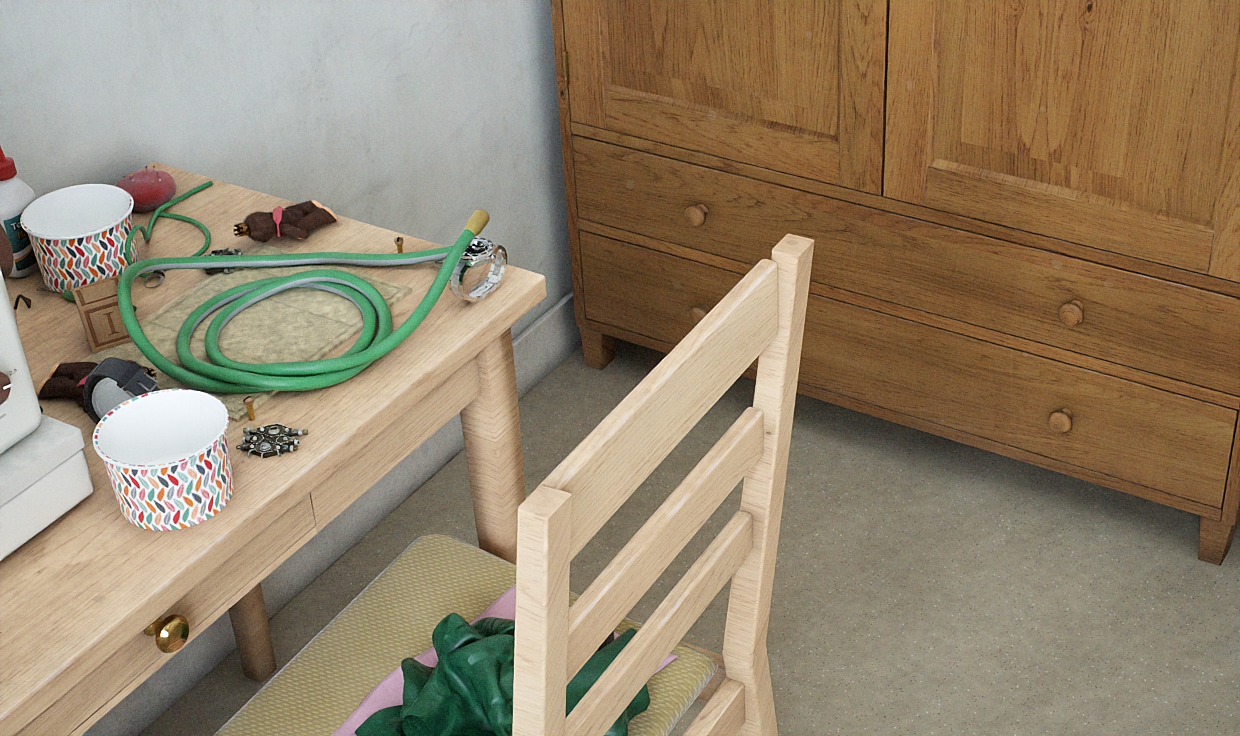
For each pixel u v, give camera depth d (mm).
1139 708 2380
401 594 1936
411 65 2561
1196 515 2697
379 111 2528
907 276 2637
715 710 1813
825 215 2661
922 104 2478
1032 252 2501
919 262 2613
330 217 1997
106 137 2113
